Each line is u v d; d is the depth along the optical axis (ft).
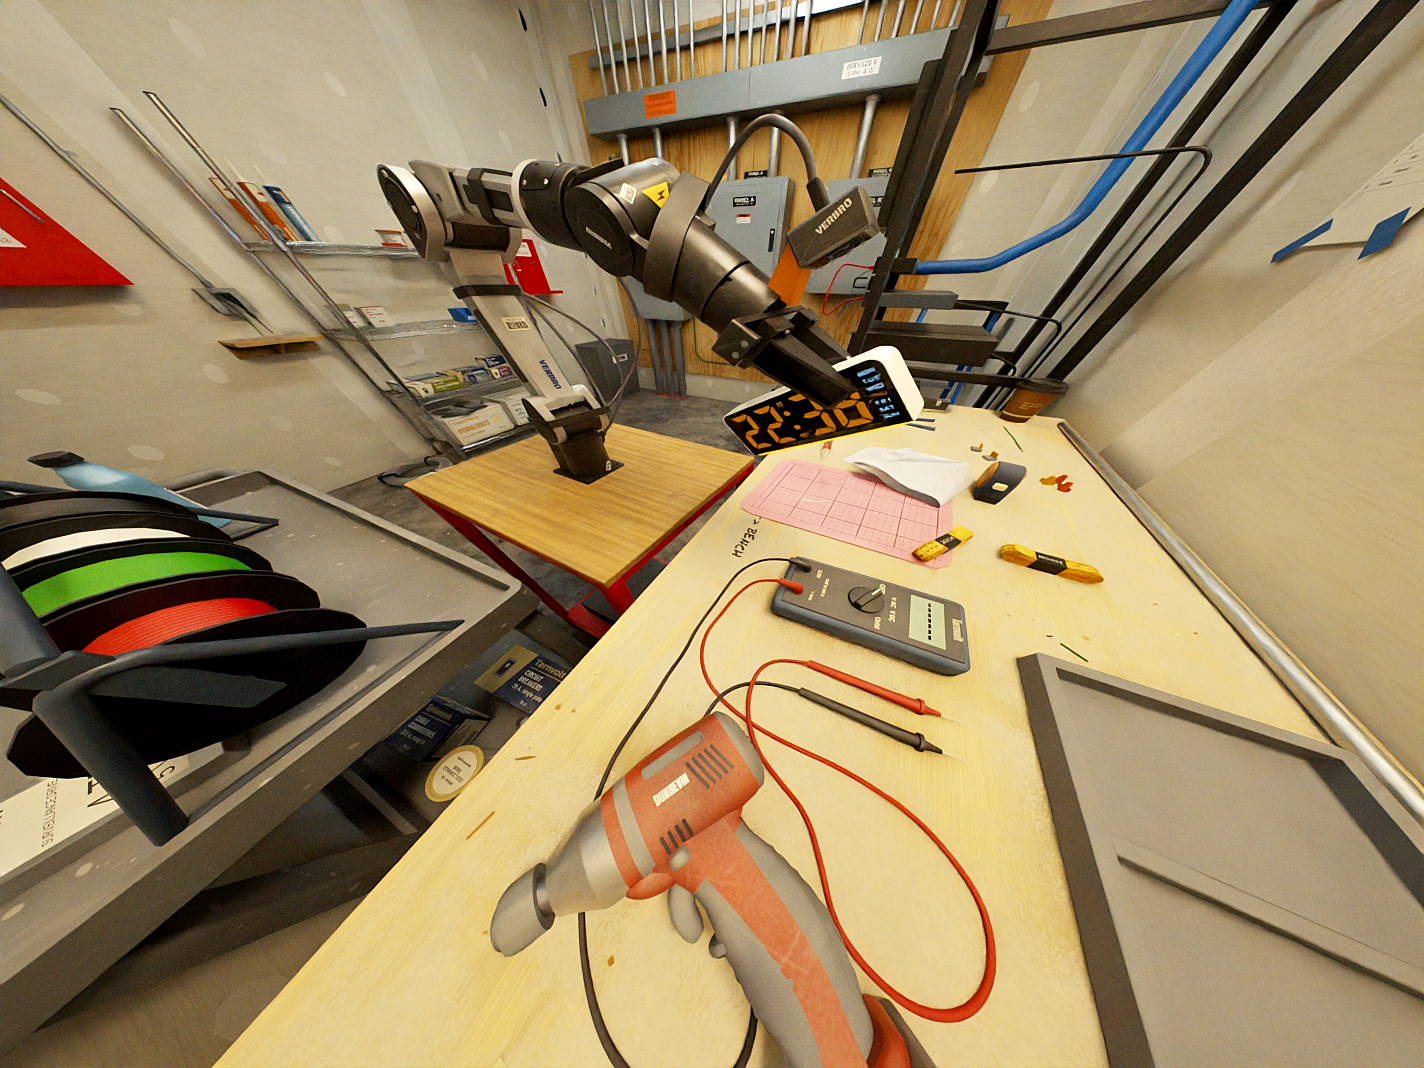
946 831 0.682
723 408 9.974
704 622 1.084
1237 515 1.329
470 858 0.642
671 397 10.796
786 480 1.829
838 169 5.763
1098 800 0.666
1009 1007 0.518
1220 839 0.663
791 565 1.185
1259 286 1.650
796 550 1.376
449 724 2.193
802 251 0.599
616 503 1.602
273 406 5.022
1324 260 1.423
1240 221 1.927
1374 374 1.129
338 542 1.814
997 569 1.301
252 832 0.873
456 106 5.463
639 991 0.525
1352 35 1.499
